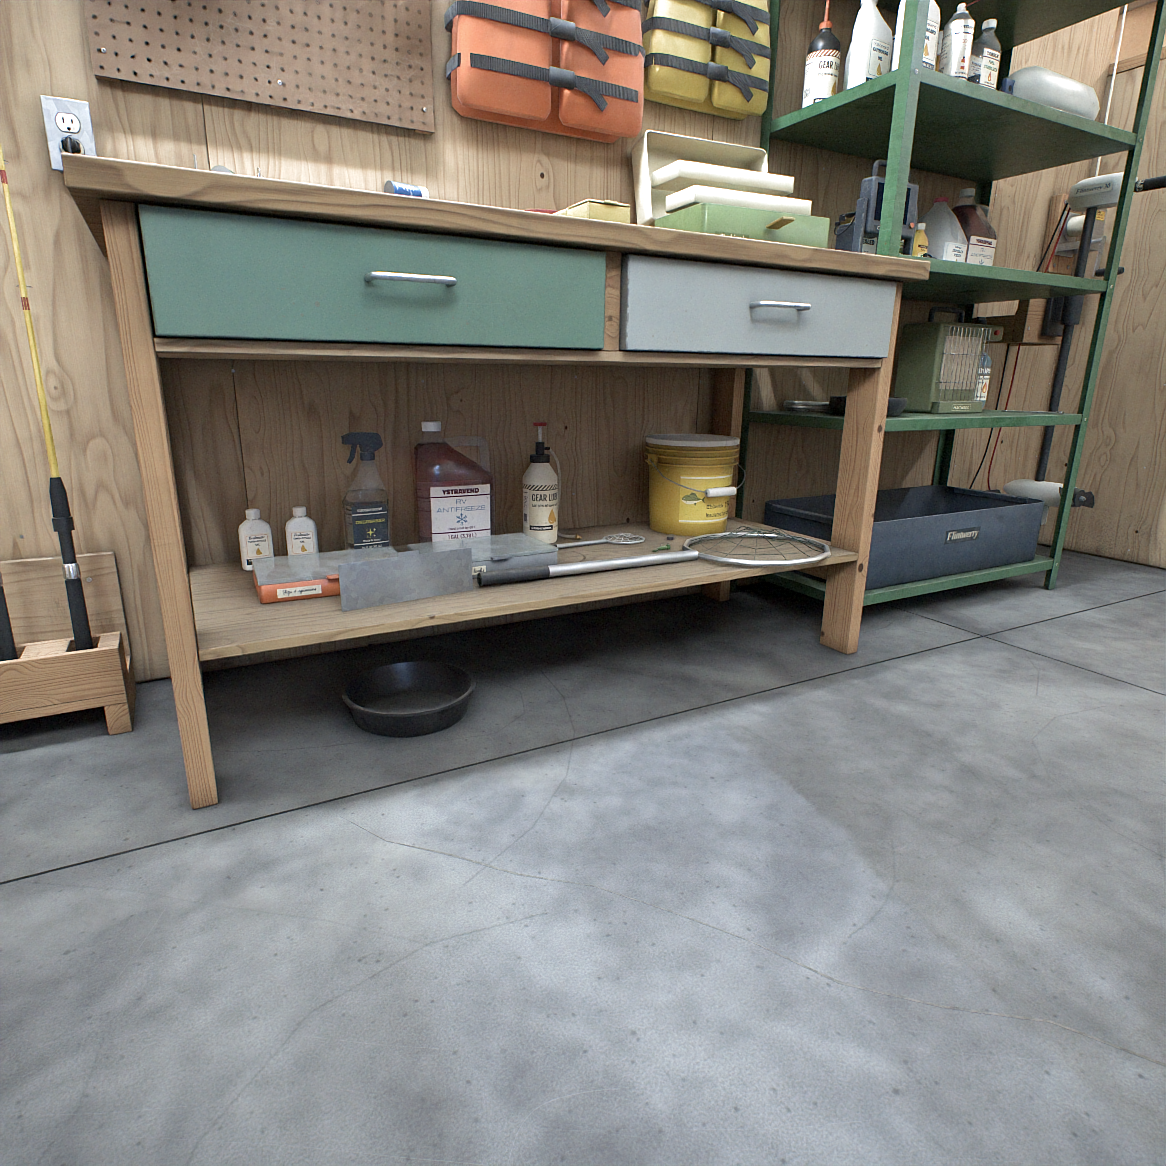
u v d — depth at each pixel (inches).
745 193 64.57
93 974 32.32
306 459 64.15
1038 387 112.65
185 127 54.36
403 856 40.45
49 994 31.26
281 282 39.17
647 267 49.40
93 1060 28.29
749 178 67.38
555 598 53.20
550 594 54.00
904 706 59.68
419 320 43.09
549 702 59.68
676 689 62.43
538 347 47.62
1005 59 91.38
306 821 43.50
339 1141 25.42
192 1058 28.42
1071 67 98.62
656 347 51.27
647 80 68.20
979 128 74.63
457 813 44.46
